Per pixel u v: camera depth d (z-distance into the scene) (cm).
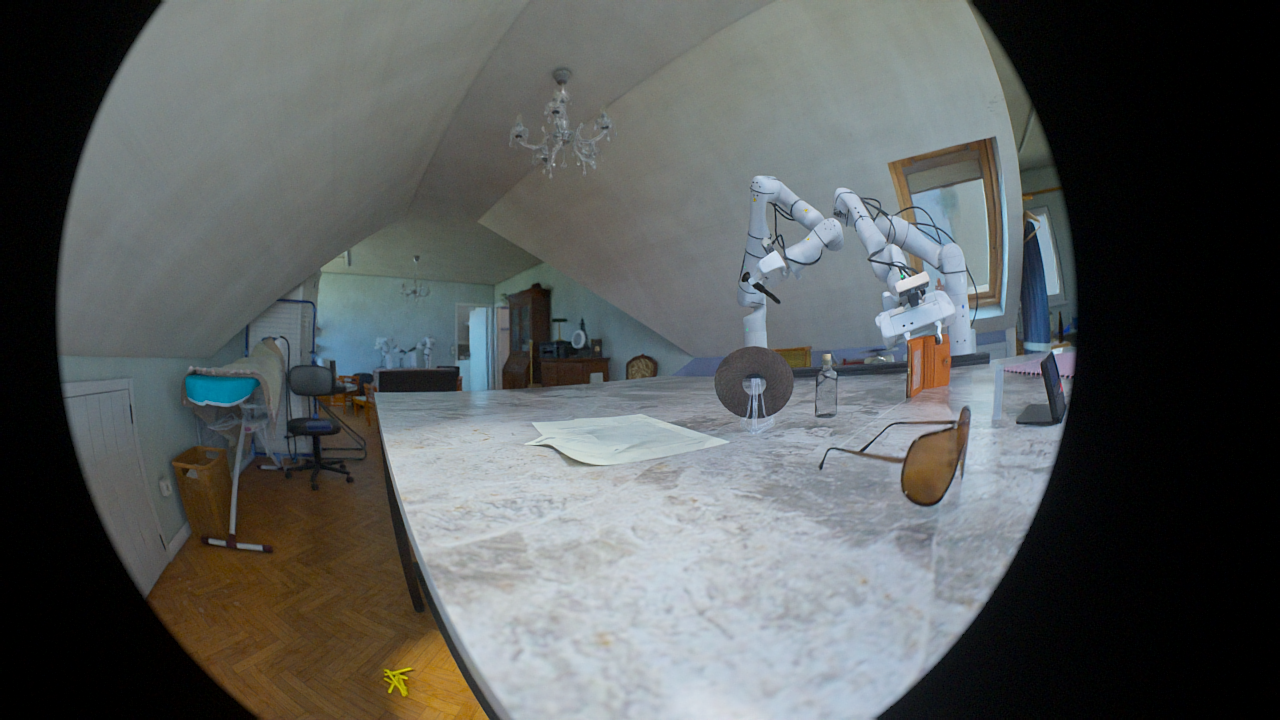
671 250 252.9
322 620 62.3
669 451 38.7
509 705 5.7
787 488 22.2
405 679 48.7
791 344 235.1
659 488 27.5
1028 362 22.1
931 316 41.3
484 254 523.8
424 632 74.0
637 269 290.4
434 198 318.1
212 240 79.1
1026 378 17.3
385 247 453.1
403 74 107.3
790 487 22.2
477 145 234.8
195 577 42.1
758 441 37.5
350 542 124.1
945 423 15.4
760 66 122.4
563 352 449.2
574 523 21.8
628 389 114.1
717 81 143.4
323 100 81.5
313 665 39.1
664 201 225.5
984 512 5.8
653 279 287.0
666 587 13.1
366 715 28.5
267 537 99.5
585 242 306.0
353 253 463.8
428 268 588.1
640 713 5.2
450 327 690.7
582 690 6.6
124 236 30.5
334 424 206.4
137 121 17.7
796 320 217.9
